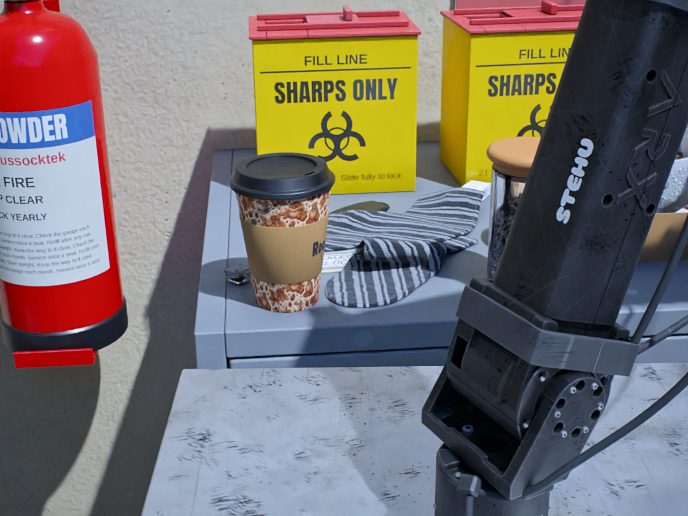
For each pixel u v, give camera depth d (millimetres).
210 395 699
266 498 589
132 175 1239
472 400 517
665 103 457
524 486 483
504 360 490
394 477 606
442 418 535
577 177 467
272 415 674
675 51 450
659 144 466
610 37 460
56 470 1397
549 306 474
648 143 461
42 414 1360
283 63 1005
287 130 1033
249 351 780
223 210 1025
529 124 1051
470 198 1000
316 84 1016
